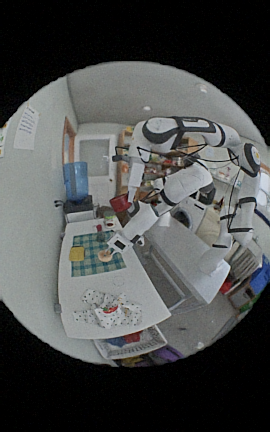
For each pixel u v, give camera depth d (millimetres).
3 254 84
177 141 228
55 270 470
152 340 333
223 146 172
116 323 202
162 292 957
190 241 637
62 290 302
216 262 337
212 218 965
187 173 310
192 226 1309
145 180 2442
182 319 537
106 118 1304
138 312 249
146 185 2371
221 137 141
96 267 473
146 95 523
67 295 288
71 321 169
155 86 299
